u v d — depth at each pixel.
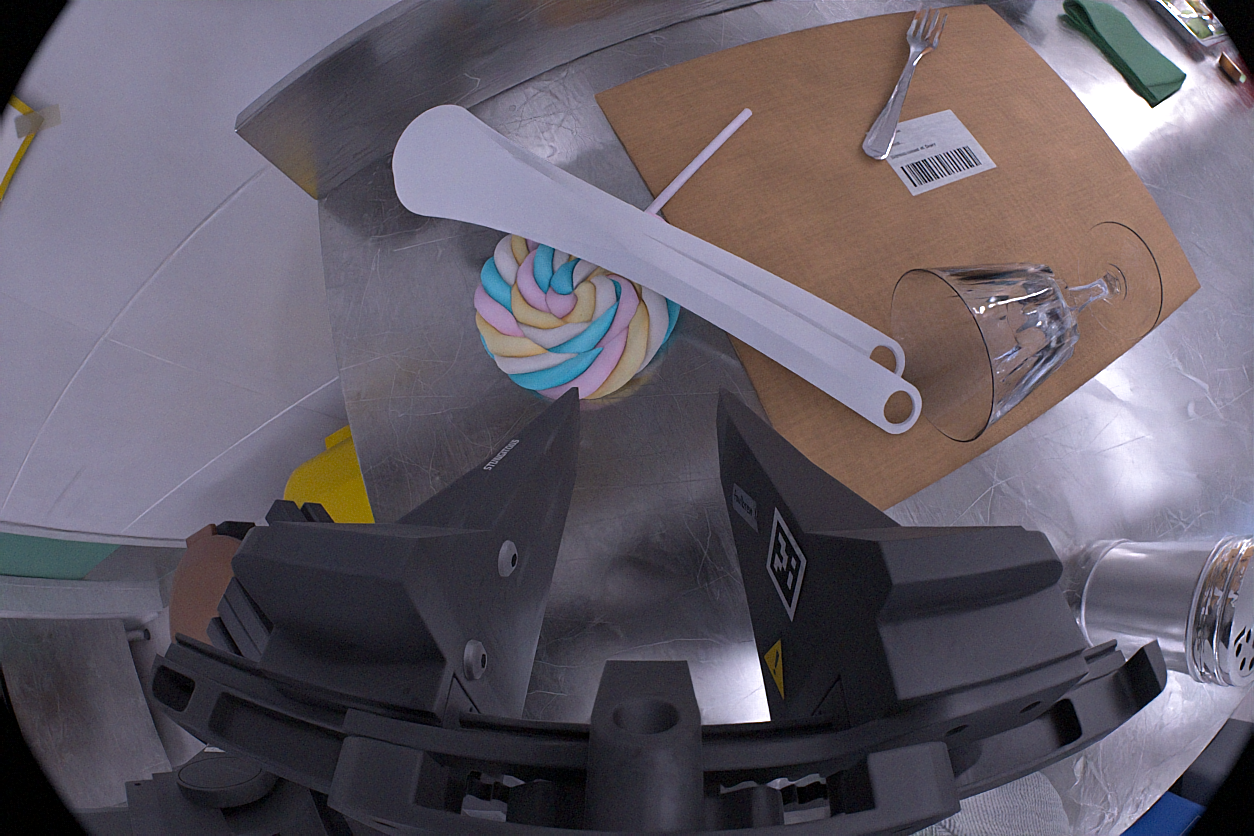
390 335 0.283
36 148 0.123
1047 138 0.244
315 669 0.054
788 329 0.223
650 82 0.290
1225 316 0.198
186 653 0.058
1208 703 0.144
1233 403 0.187
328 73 0.230
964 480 0.220
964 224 0.241
